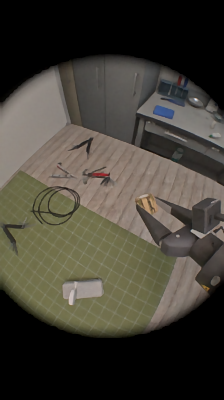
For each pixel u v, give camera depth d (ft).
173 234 0.679
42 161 2.554
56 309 1.430
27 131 2.261
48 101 2.318
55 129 2.875
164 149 5.360
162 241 0.670
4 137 1.908
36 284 1.563
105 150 2.694
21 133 2.169
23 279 1.581
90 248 1.806
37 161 2.556
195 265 1.684
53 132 2.867
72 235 1.887
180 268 1.675
